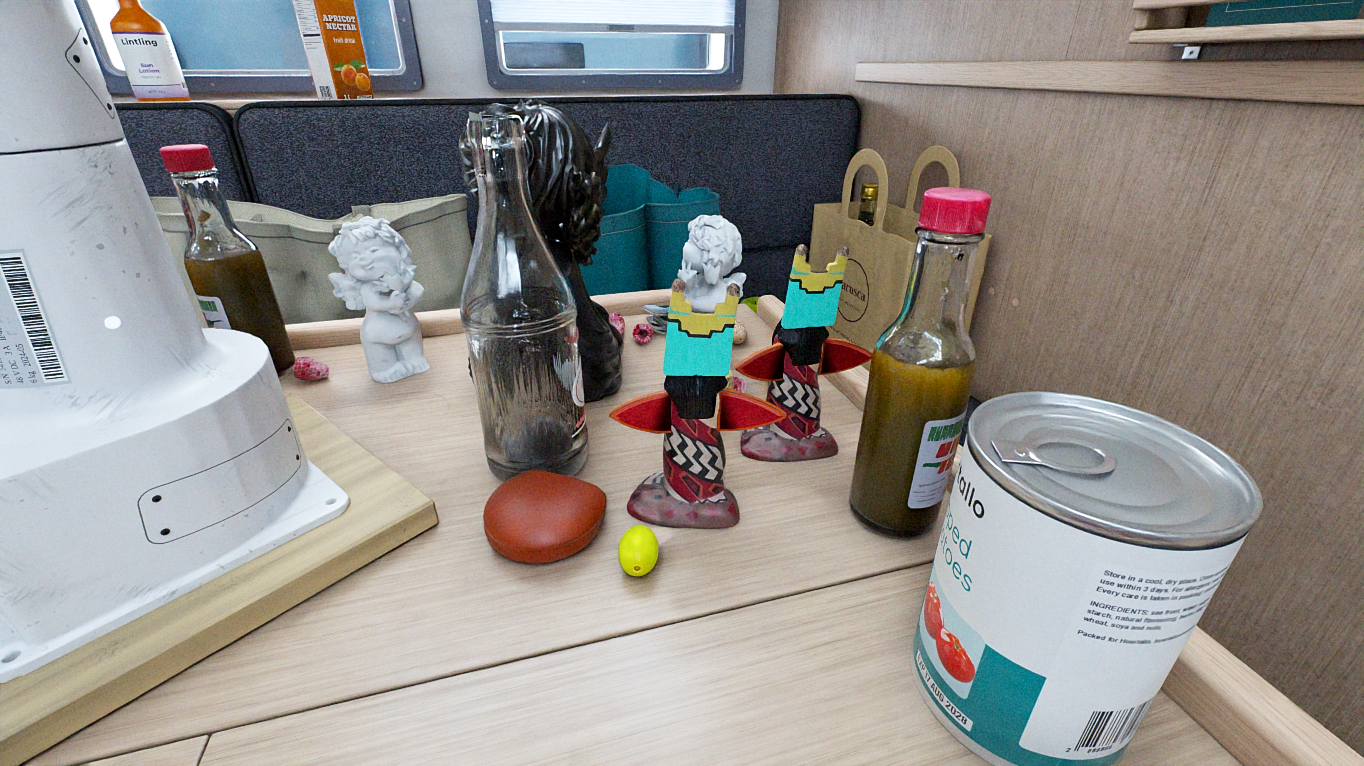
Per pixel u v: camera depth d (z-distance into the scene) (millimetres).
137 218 236
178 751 210
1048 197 814
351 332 517
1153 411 713
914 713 223
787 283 1285
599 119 1058
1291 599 602
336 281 432
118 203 227
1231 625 659
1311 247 552
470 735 215
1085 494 171
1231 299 620
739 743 213
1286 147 561
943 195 240
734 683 234
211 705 226
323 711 223
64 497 215
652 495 324
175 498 242
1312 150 543
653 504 319
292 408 389
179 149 384
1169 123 656
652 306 546
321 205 990
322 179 976
